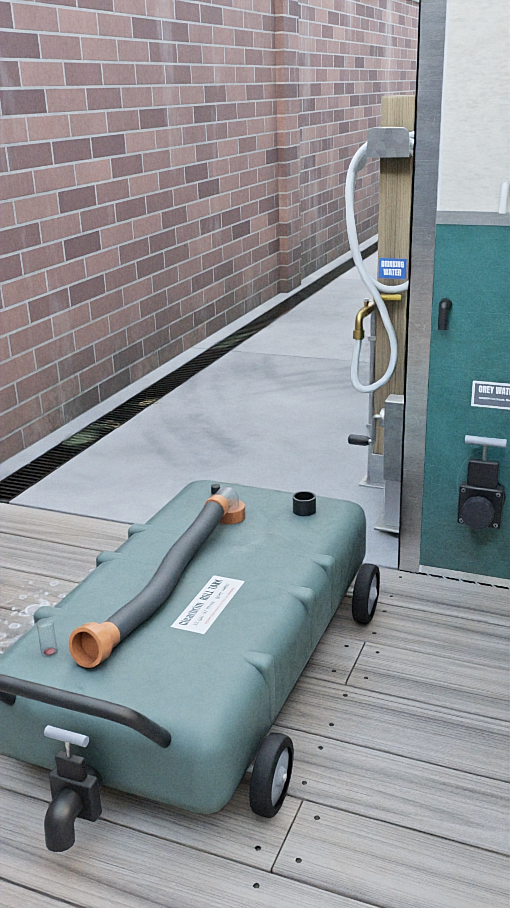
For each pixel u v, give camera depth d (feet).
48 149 8.650
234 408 9.829
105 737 4.015
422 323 5.670
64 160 8.919
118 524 7.270
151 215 10.725
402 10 20.742
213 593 4.883
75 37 8.842
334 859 4.048
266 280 14.600
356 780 4.504
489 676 5.255
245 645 4.419
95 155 9.432
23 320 8.606
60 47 8.632
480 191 5.239
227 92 12.318
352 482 7.891
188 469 8.282
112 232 9.938
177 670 4.246
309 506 5.711
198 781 3.898
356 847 4.108
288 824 4.250
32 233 8.573
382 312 6.986
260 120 13.542
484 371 5.644
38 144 8.493
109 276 9.991
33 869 4.050
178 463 8.424
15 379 8.601
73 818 3.936
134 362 10.771
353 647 5.572
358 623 5.821
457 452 5.928
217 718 3.941
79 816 4.052
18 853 4.139
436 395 5.830
